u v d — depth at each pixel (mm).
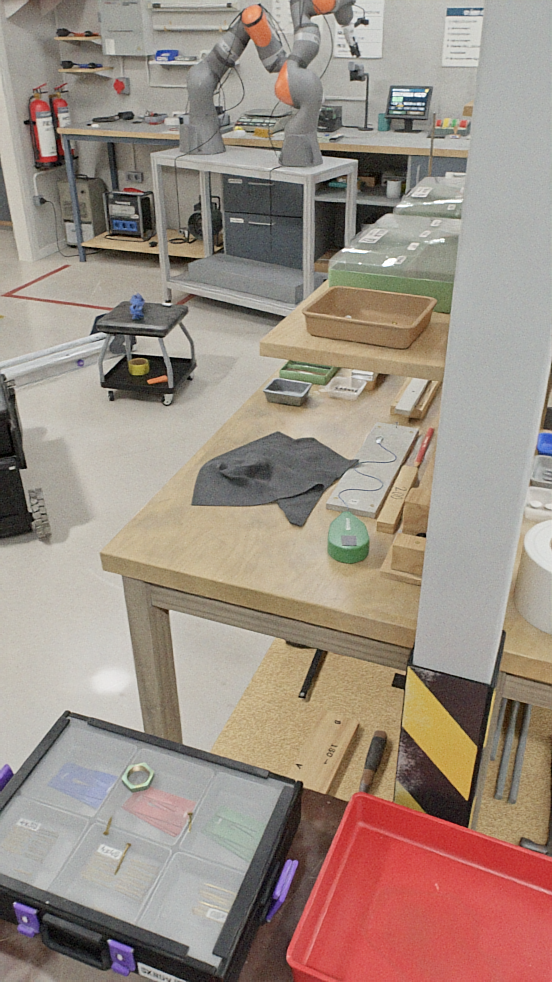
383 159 5239
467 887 1093
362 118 5181
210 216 5100
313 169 4123
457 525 910
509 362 793
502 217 728
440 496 899
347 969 1003
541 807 1731
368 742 1885
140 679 1469
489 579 931
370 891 1090
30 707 2201
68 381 4044
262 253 5218
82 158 6057
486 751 1238
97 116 5844
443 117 5003
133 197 5765
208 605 1322
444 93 4934
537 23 645
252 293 4697
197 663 2338
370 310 1131
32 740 2104
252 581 1252
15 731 2130
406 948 1025
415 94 4889
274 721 1943
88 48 5615
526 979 991
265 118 5076
